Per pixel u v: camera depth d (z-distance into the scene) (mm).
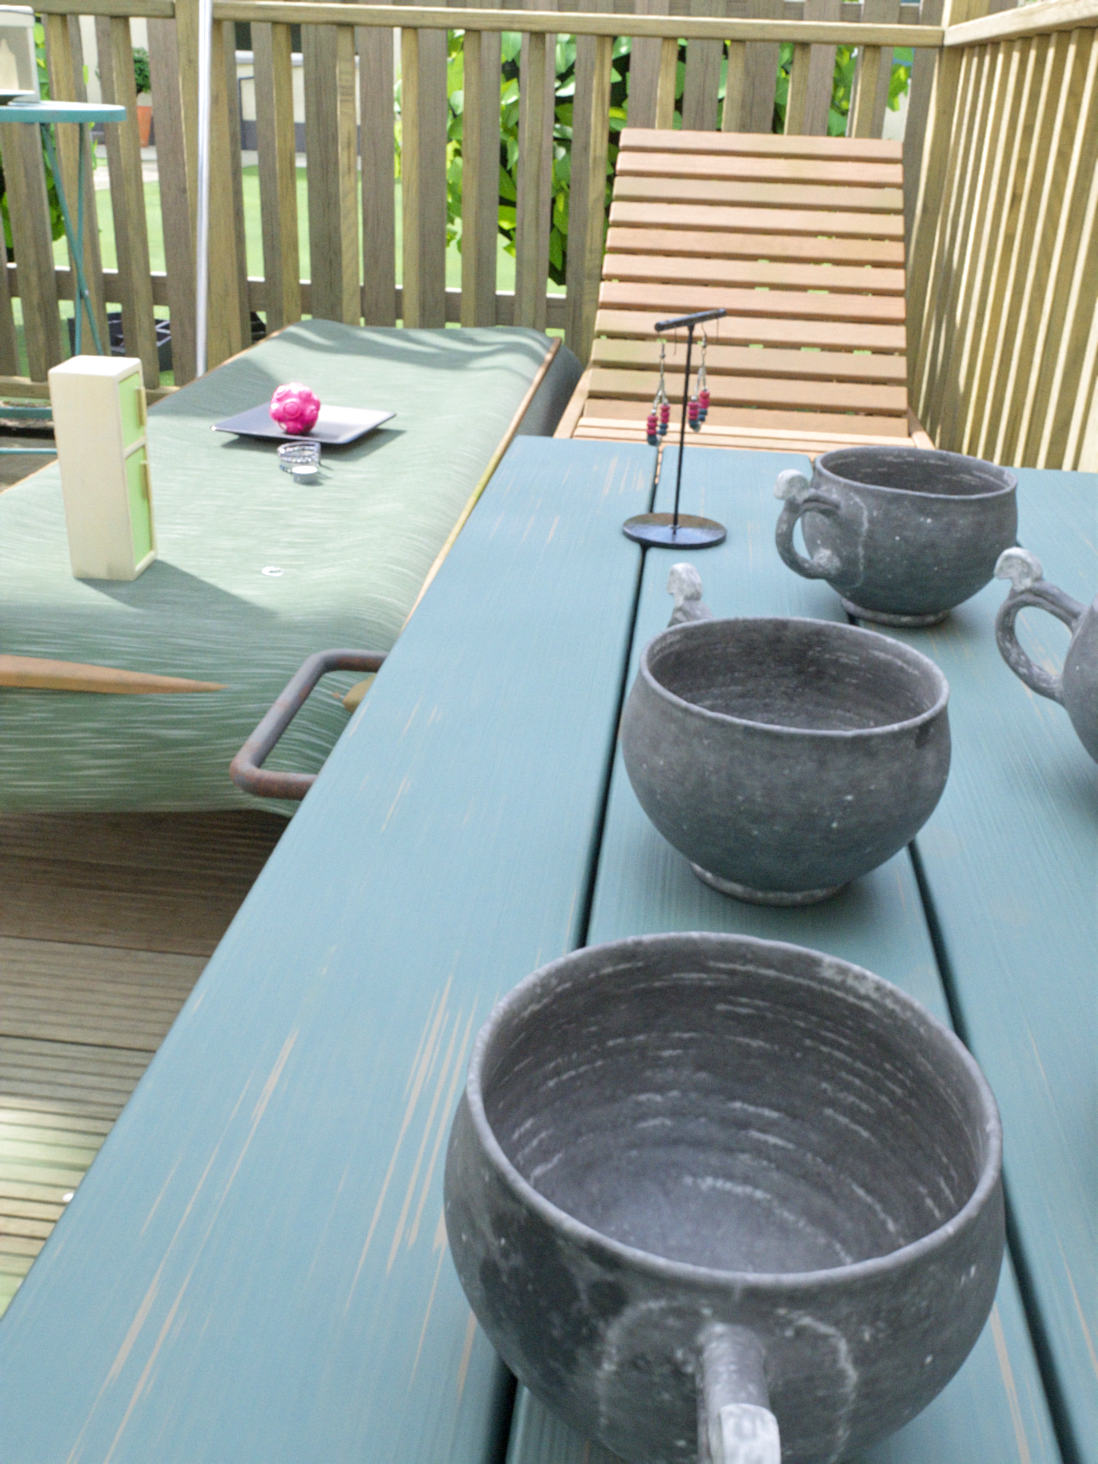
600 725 526
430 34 2967
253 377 2299
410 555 1467
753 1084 289
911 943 398
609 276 2349
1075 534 784
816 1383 199
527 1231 211
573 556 713
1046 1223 300
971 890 426
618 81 3350
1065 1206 305
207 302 2757
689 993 282
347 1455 243
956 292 2408
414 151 2786
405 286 2901
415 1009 361
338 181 3102
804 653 448
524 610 637
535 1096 276
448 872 424
